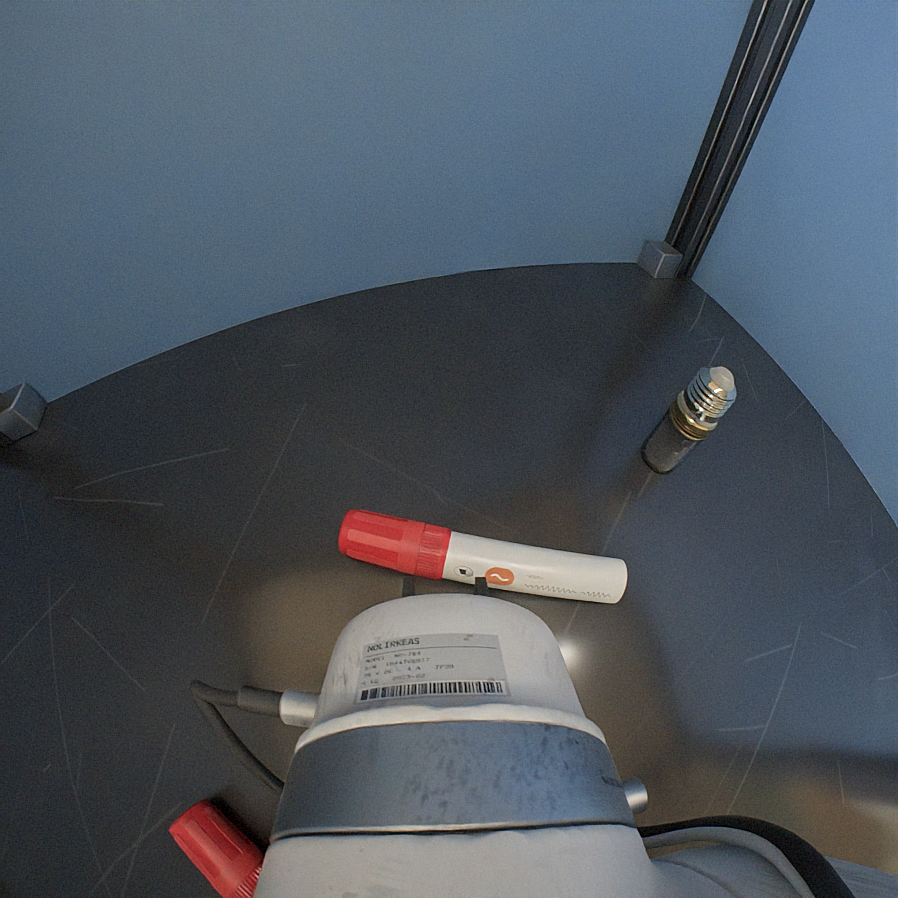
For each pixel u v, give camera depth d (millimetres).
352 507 193
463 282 318
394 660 79
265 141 169
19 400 183
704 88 198
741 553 183
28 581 136
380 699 67
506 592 171
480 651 81
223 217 199
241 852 77
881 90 98
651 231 348
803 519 196
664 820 100
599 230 330
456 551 158
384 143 202
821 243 207
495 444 220
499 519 193
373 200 238
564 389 249
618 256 369
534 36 154
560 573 155
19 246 125
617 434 230
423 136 206
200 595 156
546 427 229
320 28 121
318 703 77
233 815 96
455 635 86
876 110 109
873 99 106
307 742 54
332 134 183
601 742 55
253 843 86
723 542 187
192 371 245
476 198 265
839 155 154
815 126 159
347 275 287
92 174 125
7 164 88
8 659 106
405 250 288
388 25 131
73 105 90
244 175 181
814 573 172
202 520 180
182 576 160
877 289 172
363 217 248
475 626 90
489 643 84
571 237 329
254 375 243
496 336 276
